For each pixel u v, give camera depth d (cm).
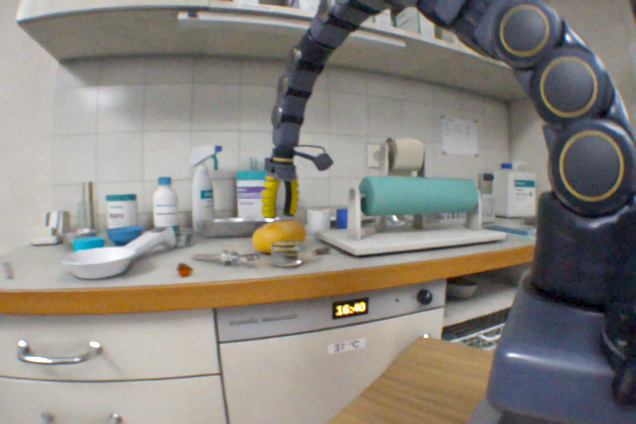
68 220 74.0
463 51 85.6
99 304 36.9
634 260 14.0
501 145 135.0
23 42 70.1
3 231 75.2
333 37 44.7
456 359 44.0
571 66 16.0
